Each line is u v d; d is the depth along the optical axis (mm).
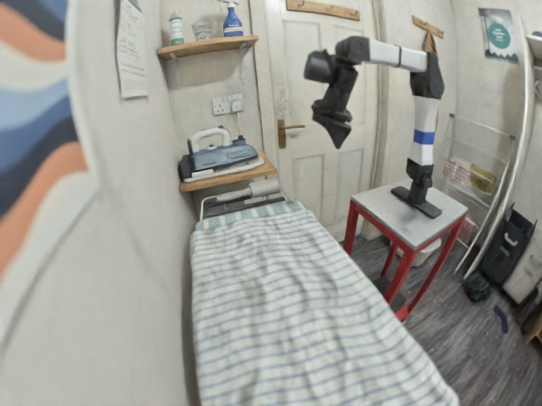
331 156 1280
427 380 169
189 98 843
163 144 628
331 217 1523
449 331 792
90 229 190
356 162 1358
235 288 400
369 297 339
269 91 913
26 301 68
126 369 155
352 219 692
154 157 512
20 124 80
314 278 405
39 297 84
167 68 748
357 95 1129
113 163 276
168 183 623
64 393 54
